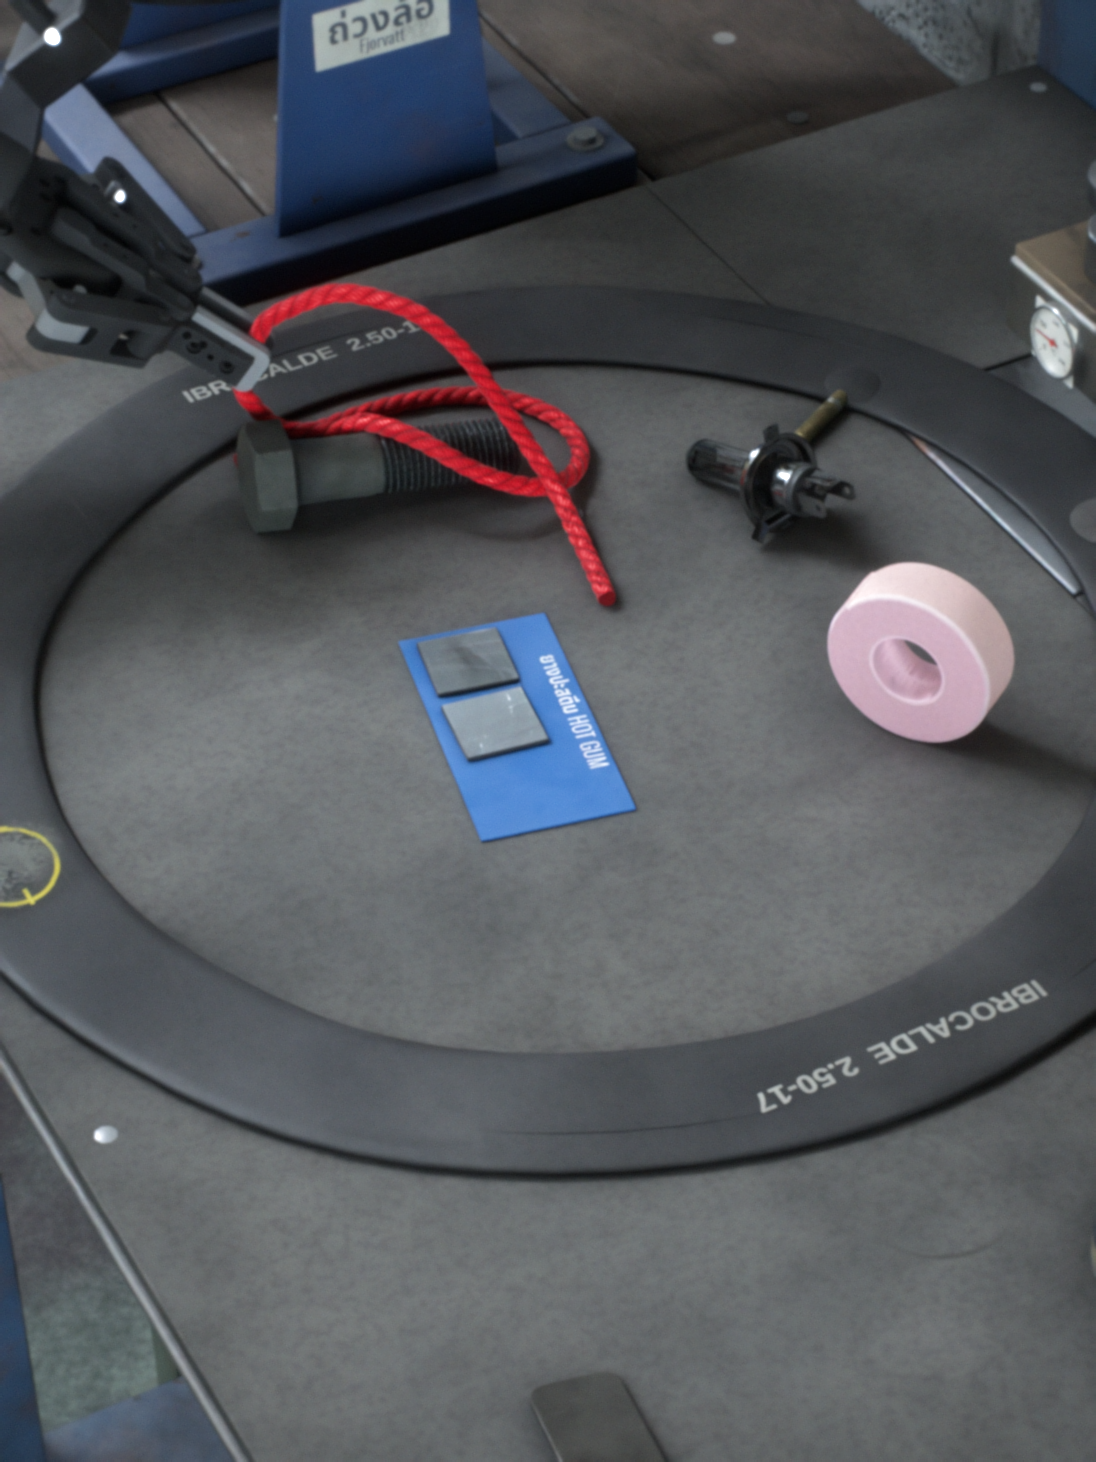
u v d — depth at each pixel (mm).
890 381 1642
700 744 1469
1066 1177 1294
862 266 1720
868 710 1471
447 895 1406
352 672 1505
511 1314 1251
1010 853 1419
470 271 1721
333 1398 1225
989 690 1433
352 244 1799
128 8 1489
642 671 1503
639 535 1570
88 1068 1340
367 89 1771
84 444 1615
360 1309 1254
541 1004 1361
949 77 1948
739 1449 1207
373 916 1397
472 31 1781
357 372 1653
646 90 1935
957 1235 1275
